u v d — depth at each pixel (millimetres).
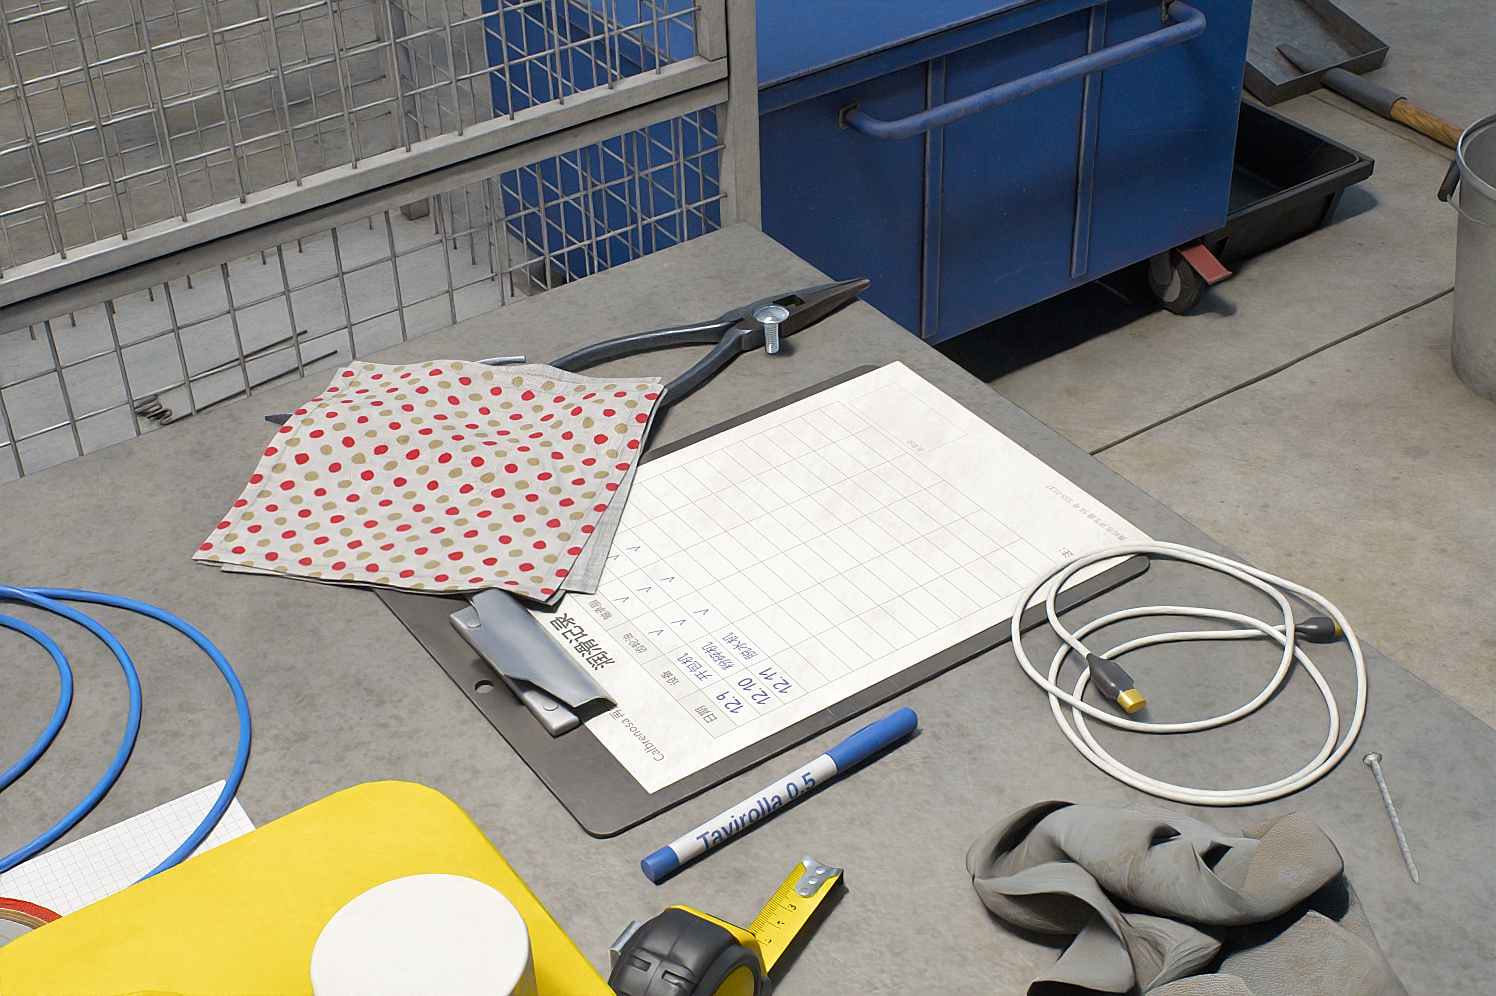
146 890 533
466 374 1164
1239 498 2495
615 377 1177
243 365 1769
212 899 529
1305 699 944
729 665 968
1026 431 1122
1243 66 2645
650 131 2379
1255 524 2453
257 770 925
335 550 1048
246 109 3436
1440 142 3225
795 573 1023
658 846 881
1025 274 2596
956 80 2369
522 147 1817
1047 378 2718
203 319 1731
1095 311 2849
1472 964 817
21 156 3319
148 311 2546
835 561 1029
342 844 543
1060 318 2837
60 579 1041
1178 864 819
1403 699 942
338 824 550
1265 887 813
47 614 1019
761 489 1080
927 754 922
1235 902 807
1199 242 2780
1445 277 2897
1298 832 840
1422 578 2363
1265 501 2489
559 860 876
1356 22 3451
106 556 1055
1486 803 888
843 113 2295
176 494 1097
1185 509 2480
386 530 1060
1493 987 808
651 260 1283
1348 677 955
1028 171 2510
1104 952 802
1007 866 856
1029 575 1016
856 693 951
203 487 1101
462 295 2556
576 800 900
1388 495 2492
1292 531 2440
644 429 1117
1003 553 1031
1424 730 926
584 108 1830
